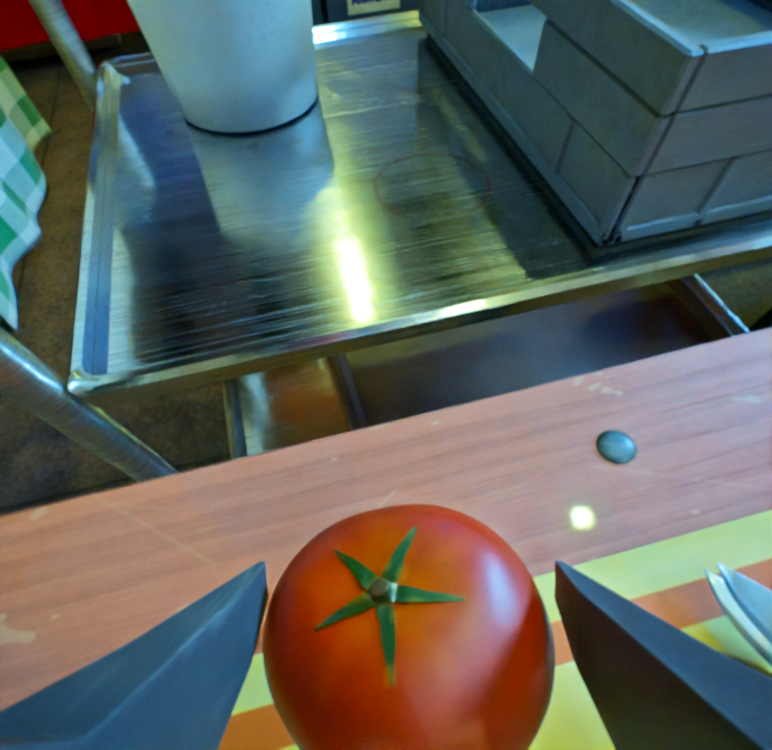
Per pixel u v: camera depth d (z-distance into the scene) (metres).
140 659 0.076
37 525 0.207
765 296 1.210
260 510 0.207
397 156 0.361
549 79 0.290
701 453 0.212
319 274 0.296
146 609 0.187
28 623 0.186
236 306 0.285
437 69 0.432
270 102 0.369
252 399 0.612
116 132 0.397
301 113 0.394
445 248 0.304
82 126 1.811
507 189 0.334
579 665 0.097
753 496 0.200
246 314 0.281
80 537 0.204
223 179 0.355
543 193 0.330
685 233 0.302
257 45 0.332
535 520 0.199
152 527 0.205
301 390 0.617
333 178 0.349
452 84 0.416
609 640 0.086
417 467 0.214
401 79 0.425
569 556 0.191
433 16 0.436
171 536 0.202
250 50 0.333
